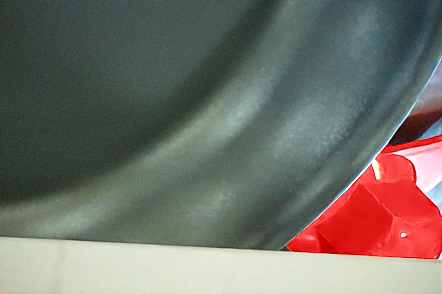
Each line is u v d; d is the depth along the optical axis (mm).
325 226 424
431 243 419
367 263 51
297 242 433
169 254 51
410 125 444
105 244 51
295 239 432
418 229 415
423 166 448
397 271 50
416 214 418
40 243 51
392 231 412
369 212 417
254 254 51
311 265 50
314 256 51
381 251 412
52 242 51
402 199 422
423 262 51
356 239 417
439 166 454
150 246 51
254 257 51
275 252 51
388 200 419
